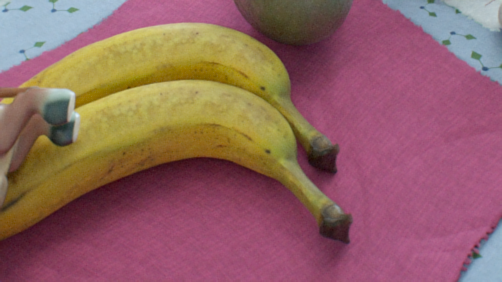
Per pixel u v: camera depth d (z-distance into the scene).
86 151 0.532
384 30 0.656
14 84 0.623
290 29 0.608
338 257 0.527
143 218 0.547
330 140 0.587
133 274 0.521
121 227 0.543
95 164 0.535
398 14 0.667
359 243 0.534
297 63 0.635
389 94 0.614
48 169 0.524
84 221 0.546
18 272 0.523
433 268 0.521
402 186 0.562
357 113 0.602
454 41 0.650
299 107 0.607
